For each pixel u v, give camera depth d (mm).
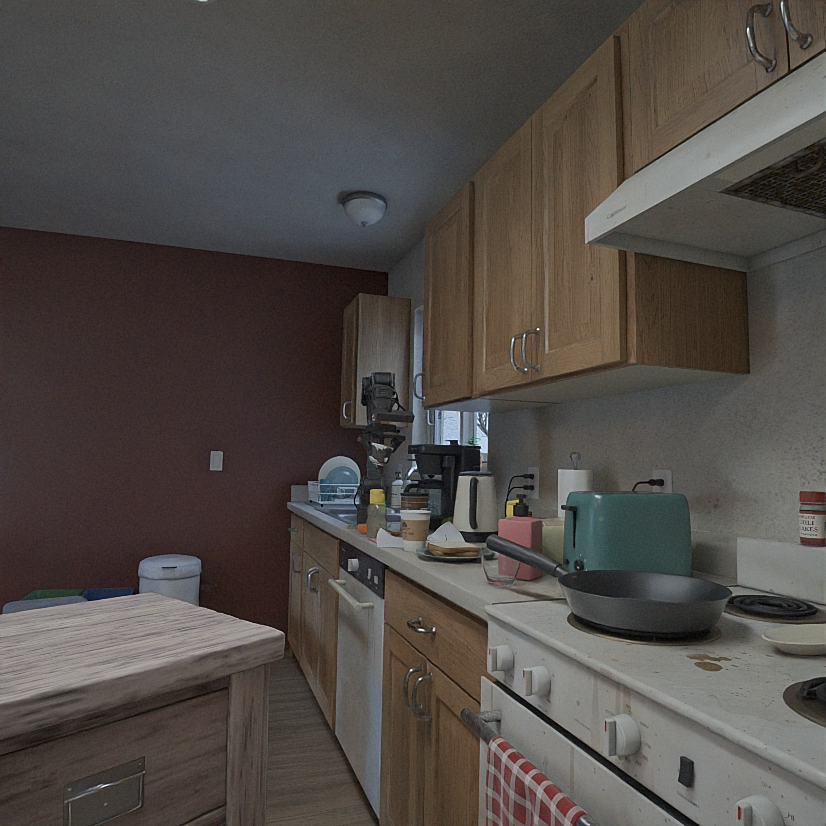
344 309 3752
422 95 2083
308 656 2863
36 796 845
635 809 664
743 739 543
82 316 3429
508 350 1698
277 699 2898
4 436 3254
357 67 1937
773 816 505
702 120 1044
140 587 3203
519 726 914
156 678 974
